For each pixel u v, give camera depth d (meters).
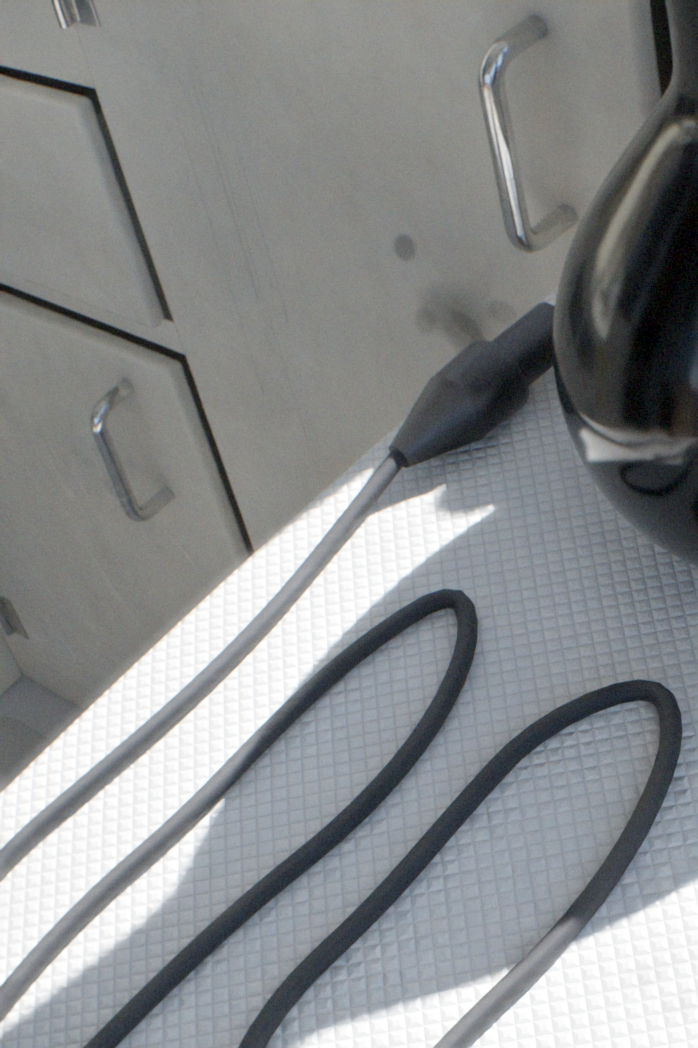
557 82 0.684
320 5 0.728
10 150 0.965
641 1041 0.457
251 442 1.045
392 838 0.502
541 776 0.509
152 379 1.062
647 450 0.475
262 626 0.547
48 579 1.405
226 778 0.514
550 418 0.595
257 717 0.533
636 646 0.533
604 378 0.475
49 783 0.527
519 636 0.540
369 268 0.851
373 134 0.773
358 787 0.513
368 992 0.474
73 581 1.375
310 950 0.483
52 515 1.307
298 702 0.527
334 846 0.500
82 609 1.405
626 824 0.490
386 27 0.715
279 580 0.565
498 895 0.487
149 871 0.504
